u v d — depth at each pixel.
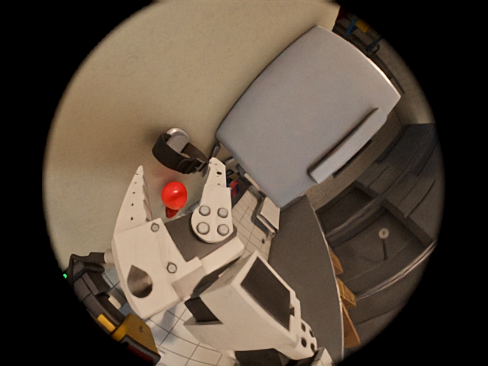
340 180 1.535
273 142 0.138
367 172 1.699
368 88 0.054
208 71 0.066
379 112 0.054
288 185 0.150
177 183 0.162
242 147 0.158
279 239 0.644
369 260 0.936
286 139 0.130
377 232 1.124
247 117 0.139
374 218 1.320
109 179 0.059
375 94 0.052
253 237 0.621
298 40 0.063
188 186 0.267
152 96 0.050
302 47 0.068
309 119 0.109
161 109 0.066
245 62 0.079
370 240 1.176
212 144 0.200
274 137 0.135
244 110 0.136
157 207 0.194
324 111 0.097
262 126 0.136
